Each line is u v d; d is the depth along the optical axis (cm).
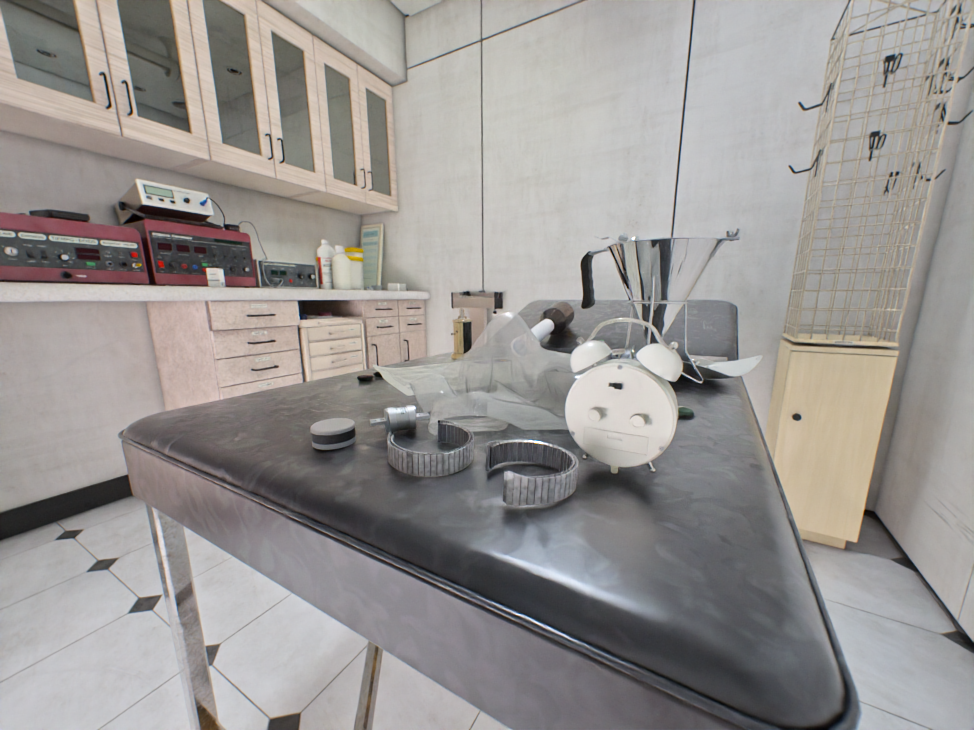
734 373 71.4
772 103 147.7
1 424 137.6
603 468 34.6
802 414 130.3
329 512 29.7
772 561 22.9
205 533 40.4
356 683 87.3
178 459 41.3
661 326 63.3
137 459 46.7
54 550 133.7
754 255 158.8
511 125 200.0
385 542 26.5
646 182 173.7
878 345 118.1
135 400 168.9
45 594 114.0
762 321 161.4
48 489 149.1
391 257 256.9
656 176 171.3
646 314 63.0
